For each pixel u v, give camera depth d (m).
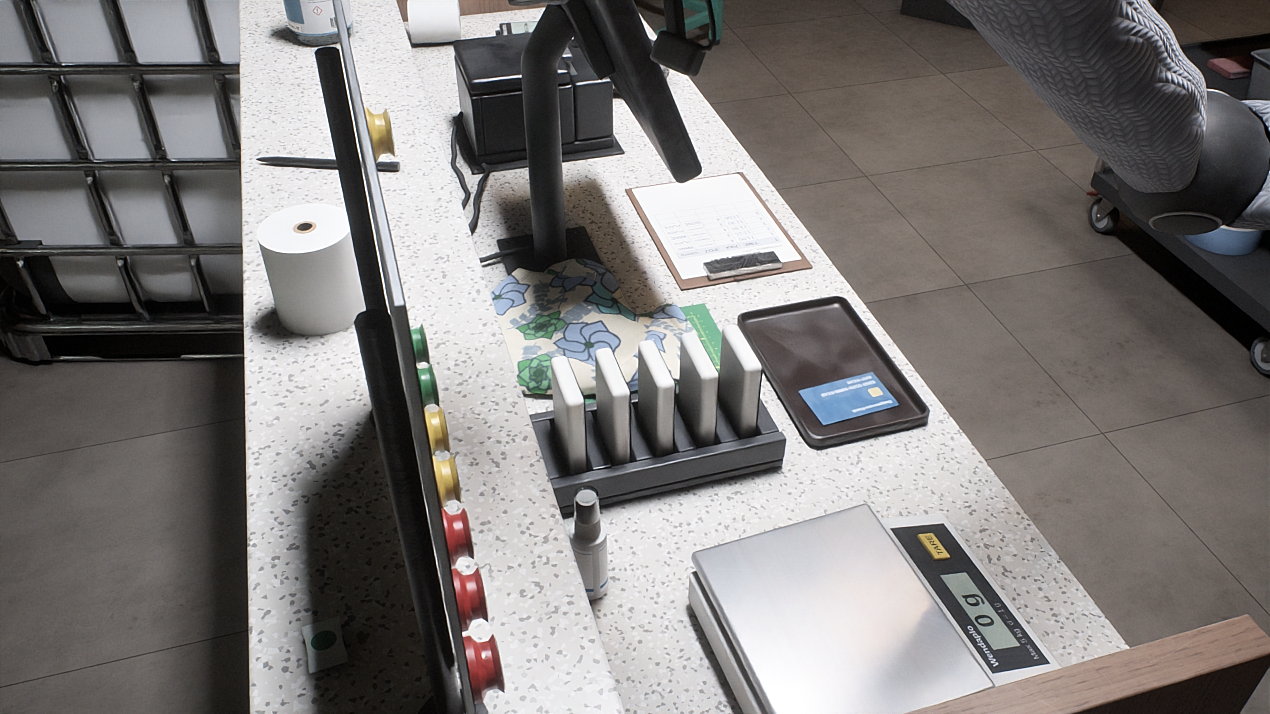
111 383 2.468
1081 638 0.848
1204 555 2.108
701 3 3.983
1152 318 2.717
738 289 1.213
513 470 0.734
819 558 0.838
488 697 0.596
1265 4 4.424
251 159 1.068
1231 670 0.659
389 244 0.374
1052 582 0.891
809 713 0.731
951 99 3.688
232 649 1.909
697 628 0.851
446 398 0.791
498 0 1.837
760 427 0.976
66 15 2.022
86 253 2.317
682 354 0.960
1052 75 0.698
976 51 4.010
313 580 0.658
